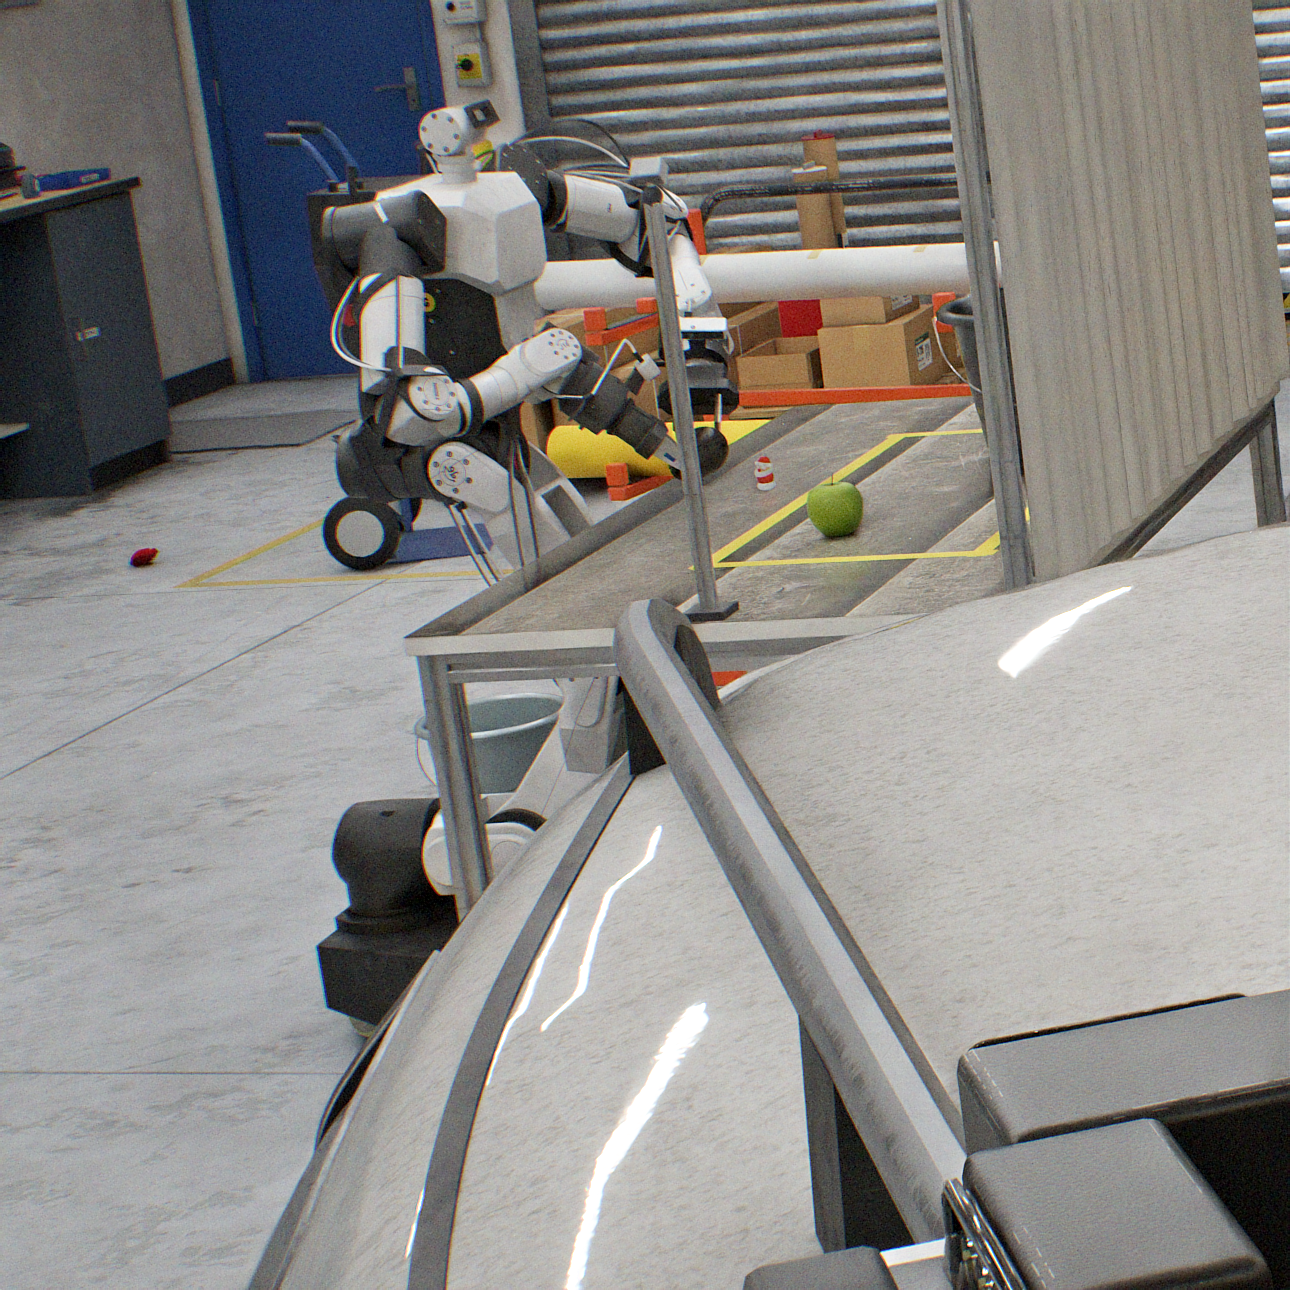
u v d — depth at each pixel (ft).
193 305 41.581
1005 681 5.073
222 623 28.938
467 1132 3.848
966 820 4.438
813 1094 3.210
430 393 16.430
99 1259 15.819
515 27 40.150
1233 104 18.755
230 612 29.334
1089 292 15.833
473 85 40.314
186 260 41.464
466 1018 4.277
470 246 17.106
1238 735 4.542
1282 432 32.244
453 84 40.624
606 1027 4.026
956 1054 3.653
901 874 4.285
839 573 15.891
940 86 38.940
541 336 17.032
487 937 4.605
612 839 4.794
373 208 16.720
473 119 17.287
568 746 17.887
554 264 24.514
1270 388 19.284
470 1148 3.808
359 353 17.466
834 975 3.220
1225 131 18.508
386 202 16.728
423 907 18.415
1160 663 4.986
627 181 18.699
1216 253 18.310
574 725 17.793
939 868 4.271
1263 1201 2.206
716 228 40.052
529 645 15.402
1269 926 3.806
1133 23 16.712
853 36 39.020
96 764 24.743
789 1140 3.544
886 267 23.308
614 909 4.458
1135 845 4.181
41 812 23.612
